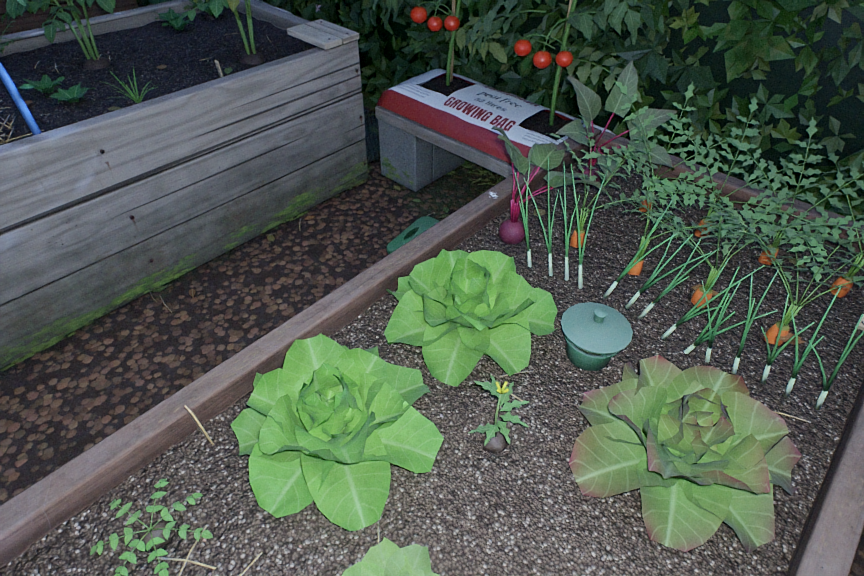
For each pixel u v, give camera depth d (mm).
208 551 686
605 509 726
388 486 680
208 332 1620
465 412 833
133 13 2015
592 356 853
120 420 1397
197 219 1738
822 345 948
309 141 1924
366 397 762
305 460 696
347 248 1921
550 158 1035
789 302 1029
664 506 705
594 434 750
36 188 1359
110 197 1500
